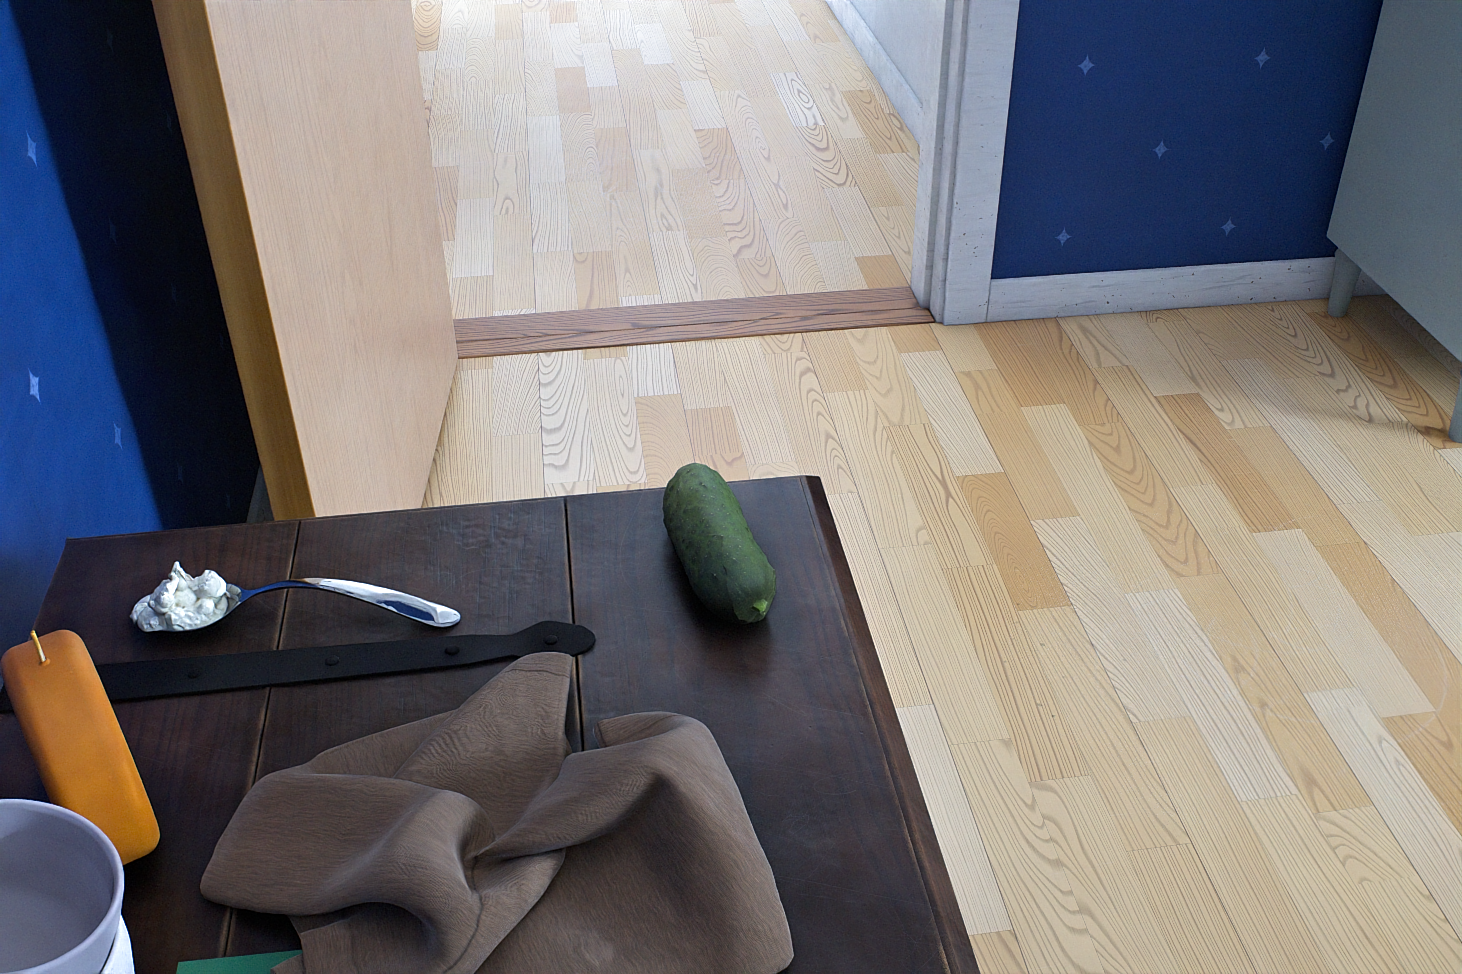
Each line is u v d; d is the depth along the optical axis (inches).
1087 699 59.03
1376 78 77.07
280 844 26.87
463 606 33.95
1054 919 49.99
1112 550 67.17
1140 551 67.08
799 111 113.79
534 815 26.73
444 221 97.56
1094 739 57.15
